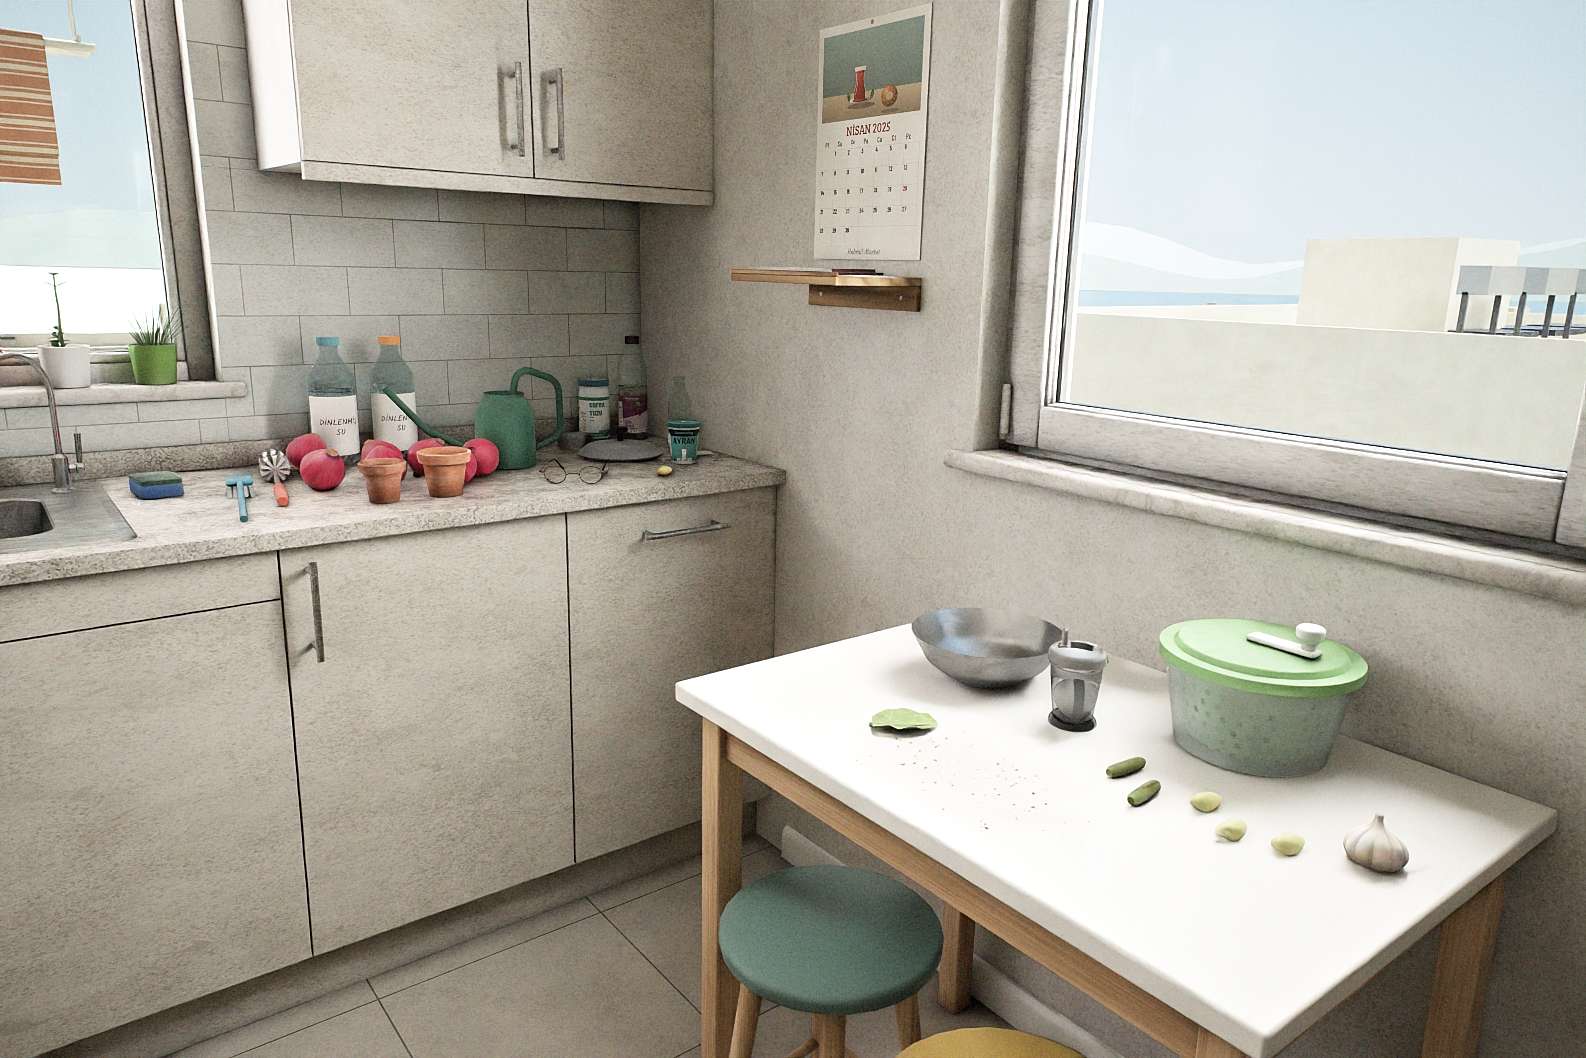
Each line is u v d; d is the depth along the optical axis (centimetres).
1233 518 145.3
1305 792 123.6
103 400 202.2
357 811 188.7
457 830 201.3
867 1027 192.5
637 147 224.1
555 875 223.9
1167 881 104.8
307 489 199.1
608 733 217.9
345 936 191.9
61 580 155.1
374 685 186.1
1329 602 140.0
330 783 184.8
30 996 163.4
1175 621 158.4
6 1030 162.3
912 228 190.4
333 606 179.2
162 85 205.5
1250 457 151.0
